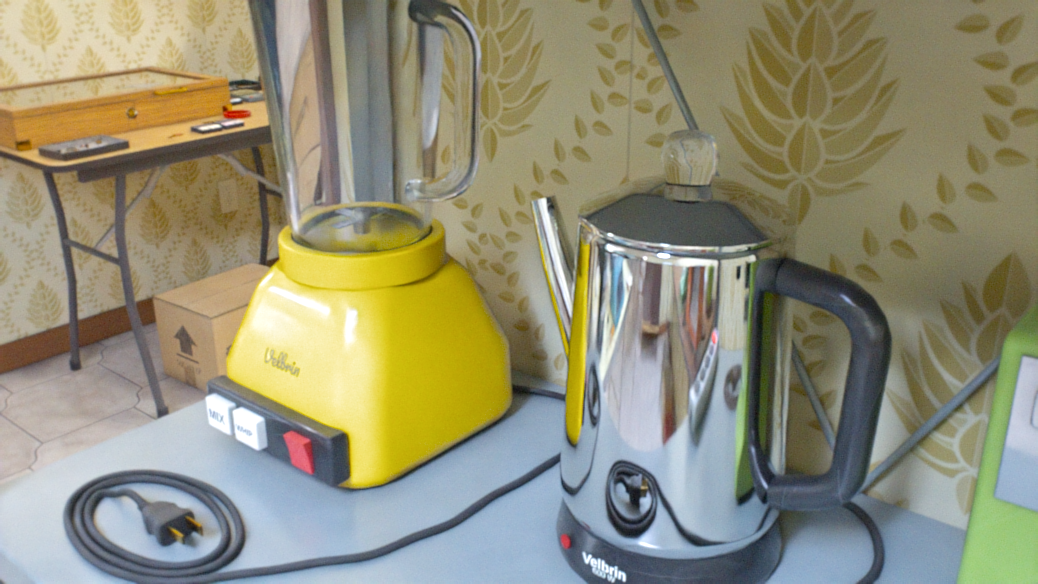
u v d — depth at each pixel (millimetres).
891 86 569
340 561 568
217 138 2463
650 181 517
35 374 2853
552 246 576
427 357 654
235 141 2564
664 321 480
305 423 628
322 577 560
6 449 2448
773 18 603
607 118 704
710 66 640
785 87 611
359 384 620
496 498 636
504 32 742
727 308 476
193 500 634
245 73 3281
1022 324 434
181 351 2756
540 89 735
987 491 450
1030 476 432
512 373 809
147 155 2323
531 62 734
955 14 535
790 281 481
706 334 479
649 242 471
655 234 474
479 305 694
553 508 625
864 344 465
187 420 735
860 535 596
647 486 510
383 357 627
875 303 466
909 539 591
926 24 546
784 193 632
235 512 612
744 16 615
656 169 690
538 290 795
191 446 698
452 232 840
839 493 497
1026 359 419
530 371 827
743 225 478
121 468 670
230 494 640
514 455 687
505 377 719
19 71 2704
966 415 595
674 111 667
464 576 561
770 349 497
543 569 567
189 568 564
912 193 578
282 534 599
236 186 3357
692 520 512
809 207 623
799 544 588
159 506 599
